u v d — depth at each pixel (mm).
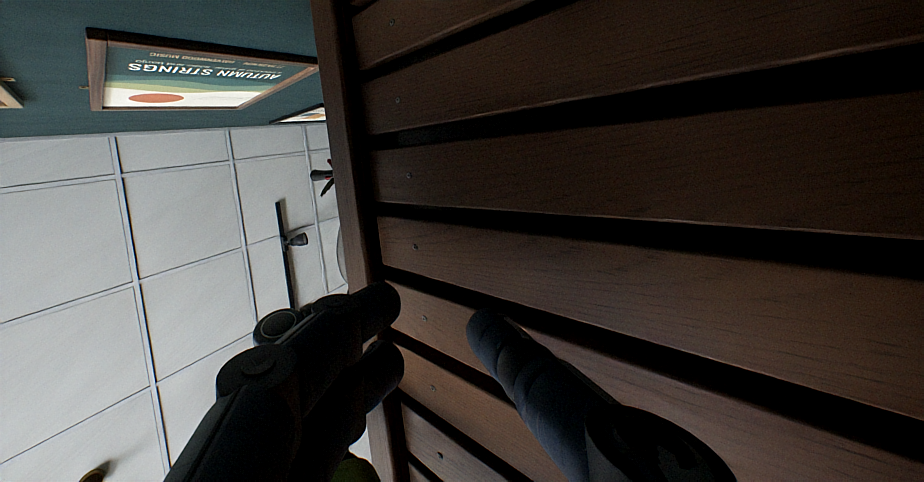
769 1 109
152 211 1782
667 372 145
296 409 65
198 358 1901
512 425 206
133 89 873
